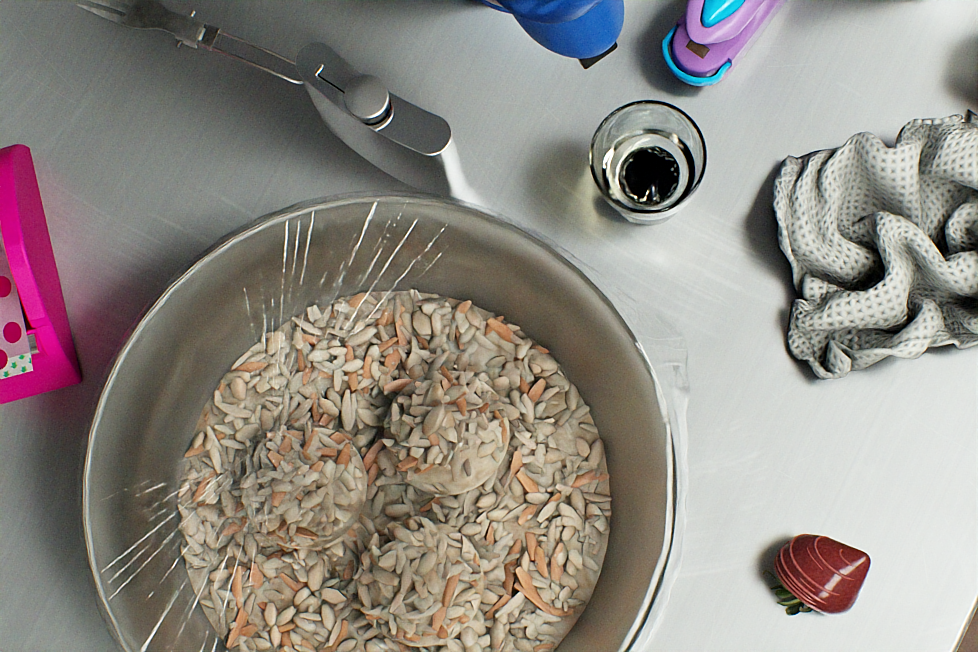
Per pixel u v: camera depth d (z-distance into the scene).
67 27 1.383
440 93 1.361
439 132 1.254
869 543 1.297
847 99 1.346
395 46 1.368
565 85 1.358
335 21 1.374
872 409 1.311
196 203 1.358
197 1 1.381
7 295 1.301
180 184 1.361
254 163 1.360
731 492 1.307
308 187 1.356
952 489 1.300
